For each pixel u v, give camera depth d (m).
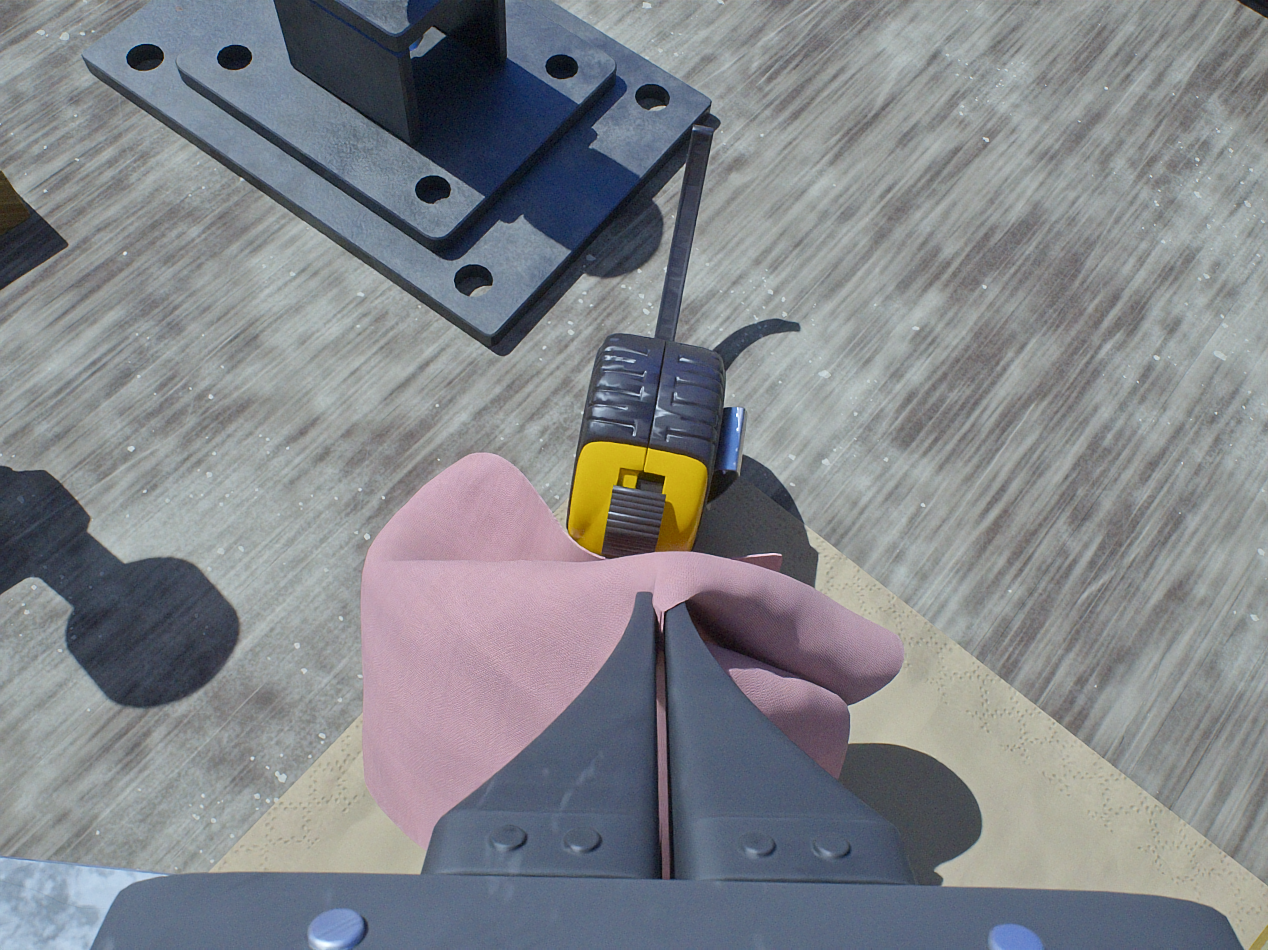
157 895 0.119
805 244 0.417
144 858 0.310
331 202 0.397
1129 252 0.429
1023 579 0.368
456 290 0.386
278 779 0.322
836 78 0.453
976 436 0.389
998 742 0.343
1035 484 0.383
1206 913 0.121
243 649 0.336
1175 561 0.376
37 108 0.413
